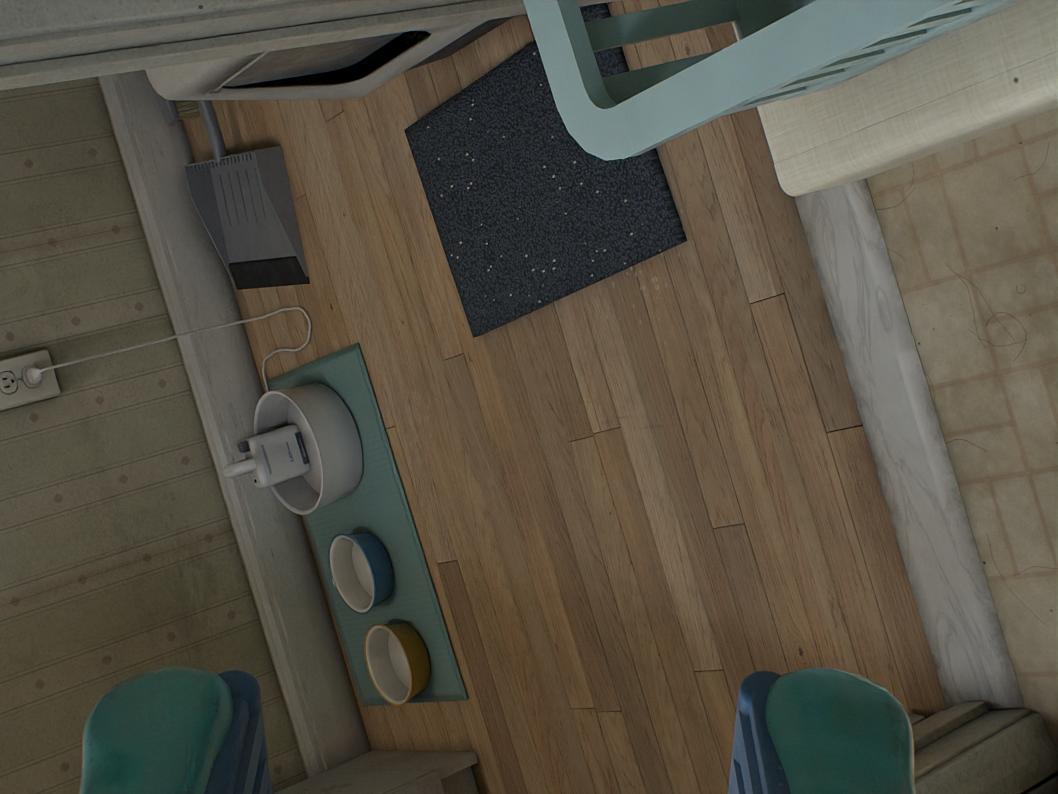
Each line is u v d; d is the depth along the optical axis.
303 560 2.894
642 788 2.329
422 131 2.351
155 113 2.881
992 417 1.721
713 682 2.159
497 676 2.547
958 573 1.797
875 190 1.770
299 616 2.872
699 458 2.081
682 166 1.985
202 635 2.785
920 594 1.849
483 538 2.490
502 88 2.192
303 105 2.597
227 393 2.867
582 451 2.258
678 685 2.216
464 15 1.581
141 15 1.325
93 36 1.317
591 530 2.283
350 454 2.671
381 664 2.749
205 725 0.133
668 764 2.271
